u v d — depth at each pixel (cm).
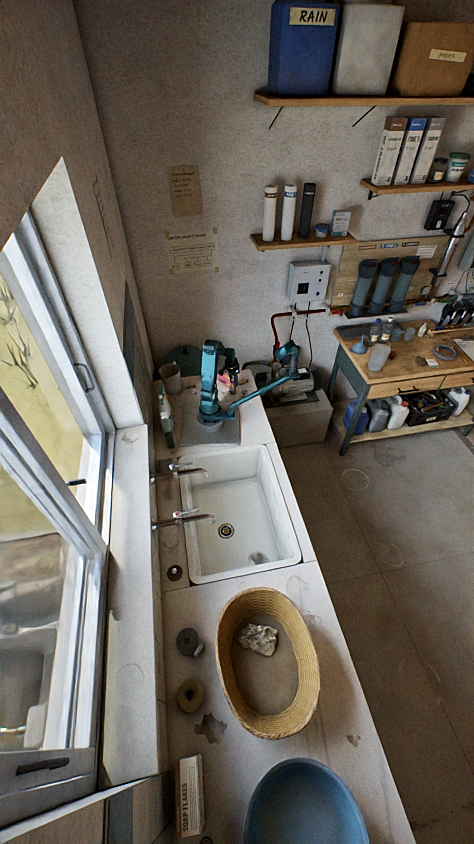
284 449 286.5
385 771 96.8
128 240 188.8
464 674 185.1
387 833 89.2
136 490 126.4
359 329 257.6
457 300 251.1
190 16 135.7
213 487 186.8
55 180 83.0
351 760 98.3
